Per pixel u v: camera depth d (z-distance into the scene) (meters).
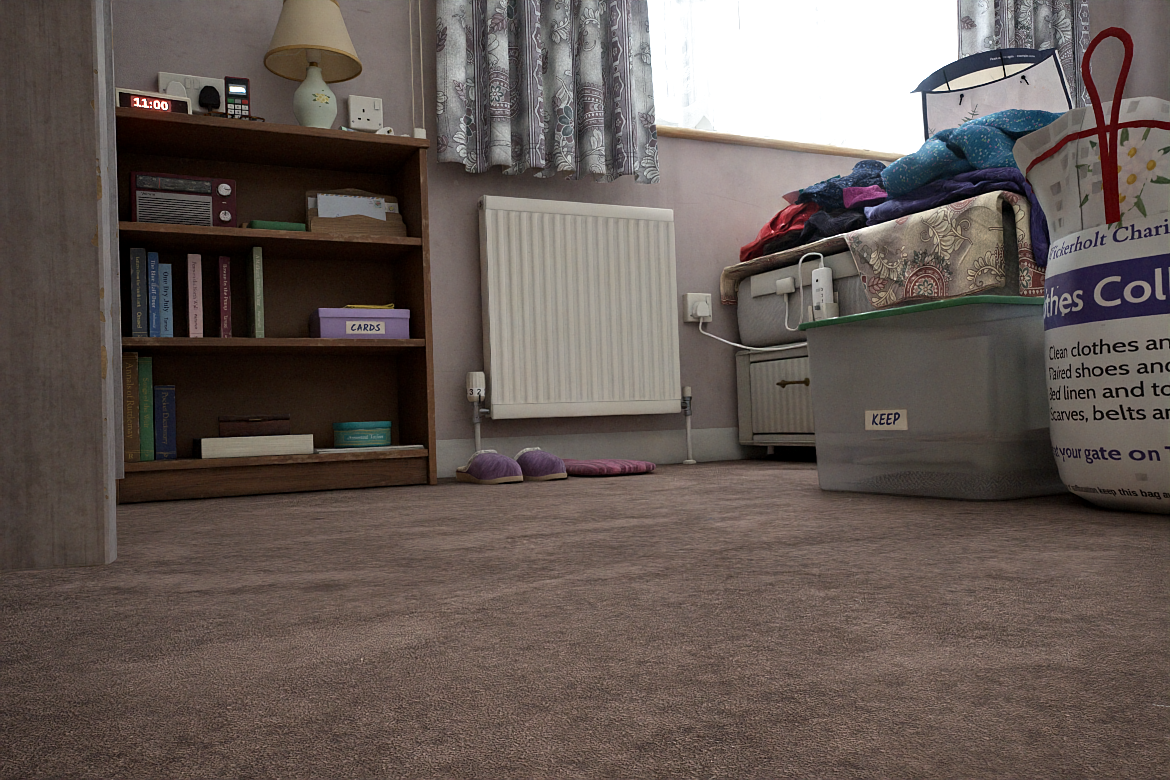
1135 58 3.795
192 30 2.307
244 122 2.062
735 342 2.960
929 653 0.539
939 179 2.146
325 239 2.140
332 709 0.472
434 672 0.534
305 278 2.373
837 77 3.358
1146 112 1.173
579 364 2.618
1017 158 1.327
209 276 2.276
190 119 2.015
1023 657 0.524
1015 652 0.535
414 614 0.700
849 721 0.426
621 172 2.637
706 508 1.419
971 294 2.030
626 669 0.525
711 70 3.044
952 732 0.407
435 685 0.507
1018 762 0.371
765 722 0.428
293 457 2.090
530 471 2.237
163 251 2.207
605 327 2.652
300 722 0.453
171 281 2.125
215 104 2.269
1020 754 0.380
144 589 0.863
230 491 2.046
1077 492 1.255
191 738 0.436
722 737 0.410
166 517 1.607
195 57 2.307
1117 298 1.156
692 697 0.469
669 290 2.754
